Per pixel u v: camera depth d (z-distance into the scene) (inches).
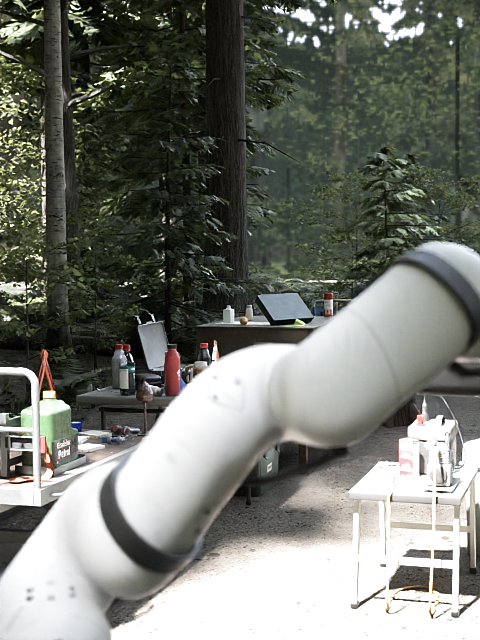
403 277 34.88
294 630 177.10
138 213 541.73
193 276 530.15
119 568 35.87
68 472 176.23
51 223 484.37
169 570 36.39
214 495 36.65
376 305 34.64
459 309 34.61
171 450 36.39
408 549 223.16
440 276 34.40
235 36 602.81
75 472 175.97
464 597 192.62
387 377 34.28
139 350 543.11
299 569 210.27
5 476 173.13
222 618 183.16
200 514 36.57
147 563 35.82
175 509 36.12
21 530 197.48
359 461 313.75
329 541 229.80
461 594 194.28
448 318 34.54
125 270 535.75
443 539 230.38
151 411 226.32
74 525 37.82
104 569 35.93
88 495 37.95
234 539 232.10
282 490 277.88
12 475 174.40
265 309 303.00
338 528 240.21
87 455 190.35
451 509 255.78
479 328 34.54
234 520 248.18
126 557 35.86
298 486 282.26
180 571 209.82
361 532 236.68
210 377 37.84
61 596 36.33
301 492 275.41
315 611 185.77
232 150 604.52
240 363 38.60
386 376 34.27
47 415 173.74
